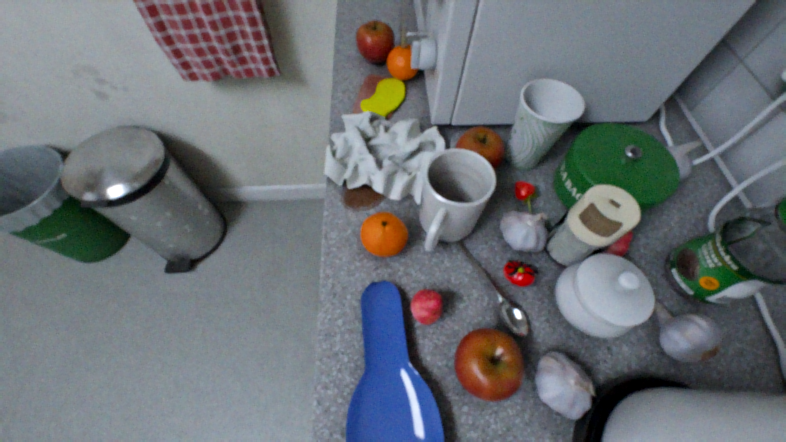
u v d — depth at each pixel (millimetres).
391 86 582
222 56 850
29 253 1391
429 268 426
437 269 426
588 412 334
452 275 423
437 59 460
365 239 406
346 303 402
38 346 1218
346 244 440
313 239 1451
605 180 415
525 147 464
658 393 304
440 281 418
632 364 376
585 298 340
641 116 531
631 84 475
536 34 403
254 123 1152
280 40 901
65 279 1341
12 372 1174
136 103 1056
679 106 583
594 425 334
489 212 469
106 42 882
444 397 356
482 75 450
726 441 216
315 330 1267
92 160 985
